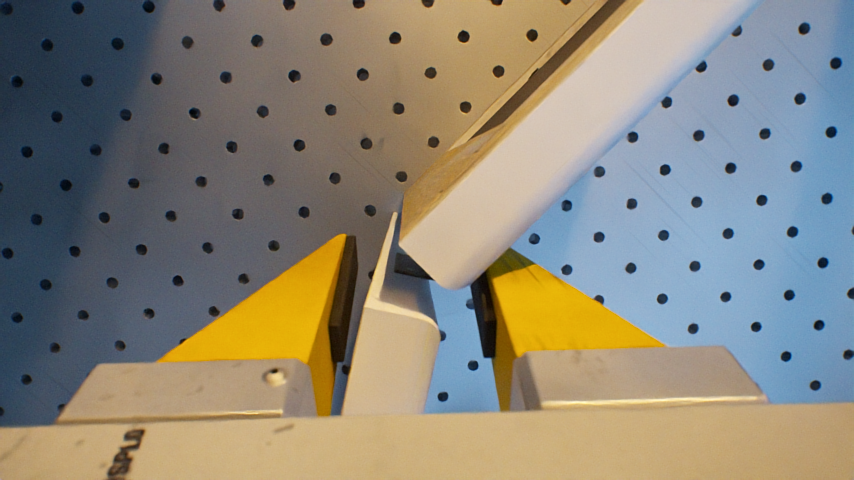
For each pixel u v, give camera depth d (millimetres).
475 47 290
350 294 106
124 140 293
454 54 290
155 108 291
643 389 62
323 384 85
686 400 61
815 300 313
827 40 293
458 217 87
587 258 307
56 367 310
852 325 315
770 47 293
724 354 67
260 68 289
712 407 50
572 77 85
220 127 293
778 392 320
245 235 301
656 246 307
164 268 303
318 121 294
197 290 305
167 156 295
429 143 308
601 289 310
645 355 67
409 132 295
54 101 290
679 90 295
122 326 307
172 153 295
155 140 293
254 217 300
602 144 87
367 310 89
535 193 87
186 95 291
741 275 310
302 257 304
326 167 297
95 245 301
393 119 294
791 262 309
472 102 294
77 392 64
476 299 102
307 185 298
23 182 295
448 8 287
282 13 286
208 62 288
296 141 299
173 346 309
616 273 308
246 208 299
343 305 95
